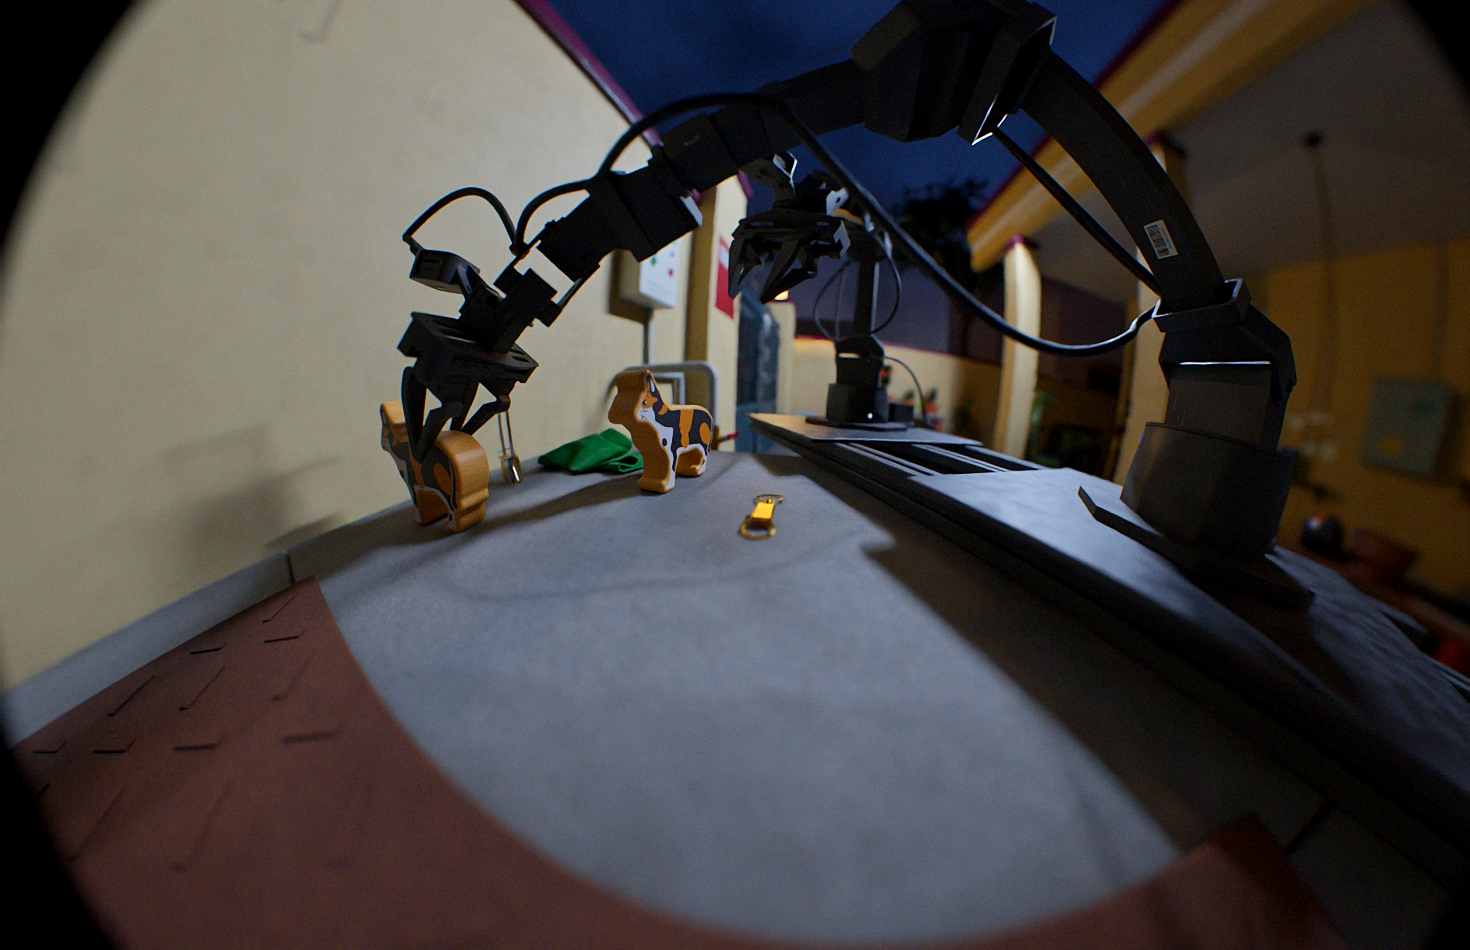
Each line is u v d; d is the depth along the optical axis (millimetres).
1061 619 122
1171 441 107
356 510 166
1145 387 845
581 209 129
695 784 63
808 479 374
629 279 593
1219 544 73
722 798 60
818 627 136
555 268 411
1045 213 1262
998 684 93
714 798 59
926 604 149
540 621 117
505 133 184
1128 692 66
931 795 57
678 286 897
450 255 114
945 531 224
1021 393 2177
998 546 178
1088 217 109
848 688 101
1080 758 51
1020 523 143
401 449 154
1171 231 57
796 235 256
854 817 54
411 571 121
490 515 220
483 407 198
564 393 528
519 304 145
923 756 70
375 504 190
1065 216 1314
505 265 308
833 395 569
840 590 164
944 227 4153
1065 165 865
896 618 140
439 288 131
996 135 107
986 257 2277
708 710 90
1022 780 53
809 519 258
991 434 3985
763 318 2304
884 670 109
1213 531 77
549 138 256
